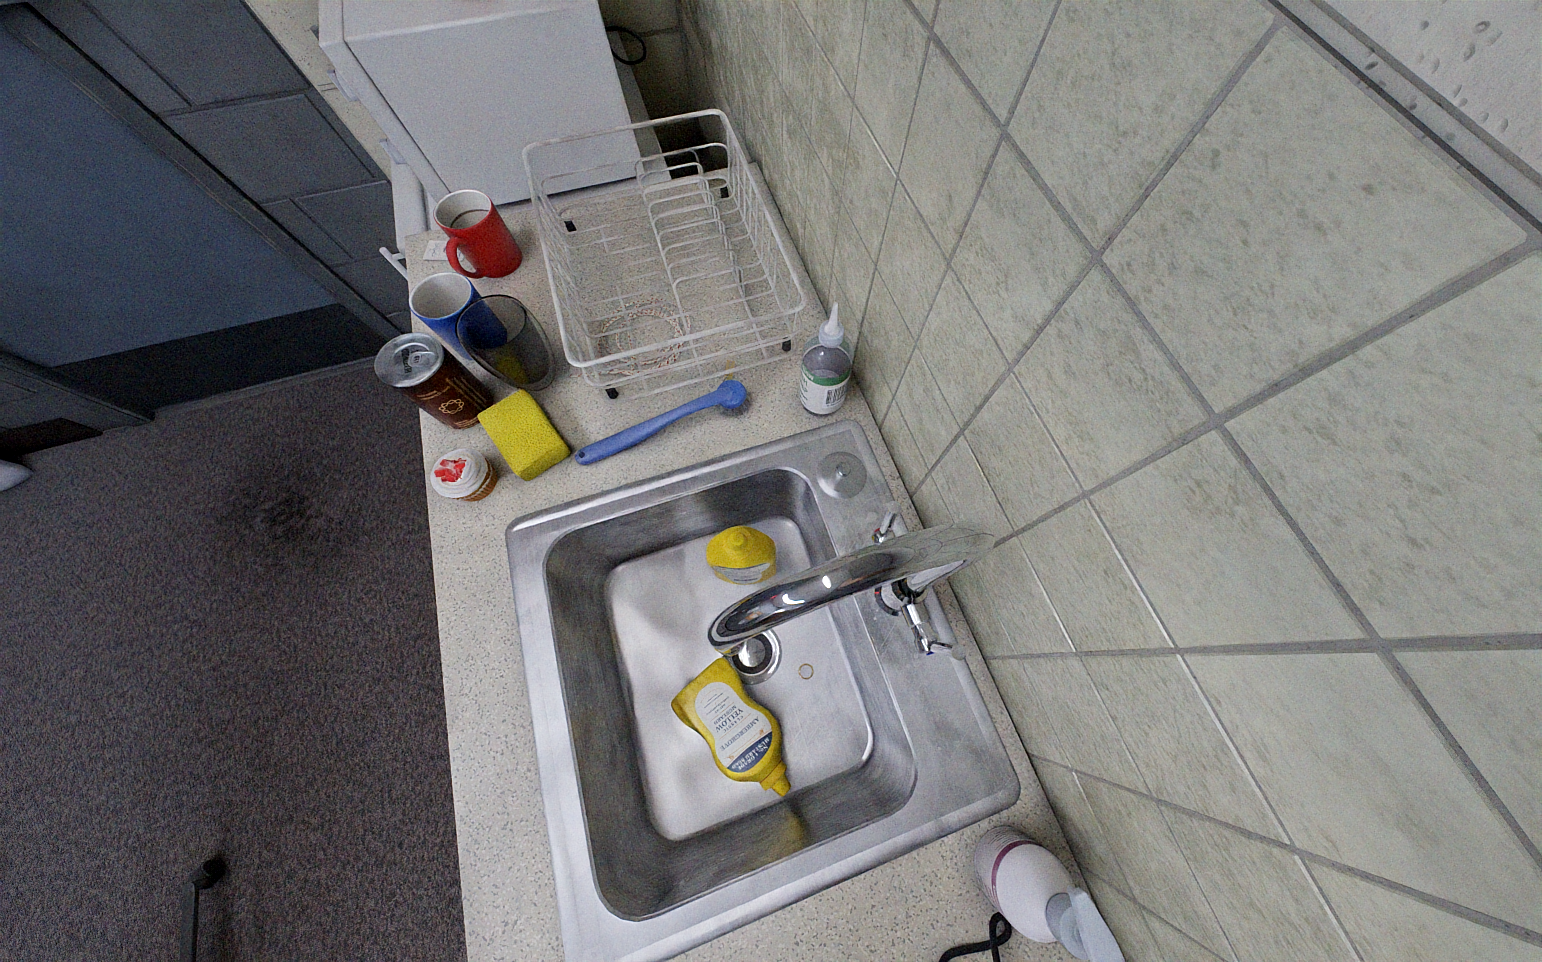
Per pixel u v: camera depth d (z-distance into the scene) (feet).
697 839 2.101
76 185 3.527
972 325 1.311
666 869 1.889
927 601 1.973
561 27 2.243
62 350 4.499
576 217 2.580
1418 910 0.702
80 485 5.065
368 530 4.981
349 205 4.130
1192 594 0.905
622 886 1.713
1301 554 0.707
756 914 1.589
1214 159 0.660
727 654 1.197
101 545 4.849
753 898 1.608
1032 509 1.307
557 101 2.494
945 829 1.689
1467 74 0.450
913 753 1.783
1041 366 1.104
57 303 4.149
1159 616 1.002
